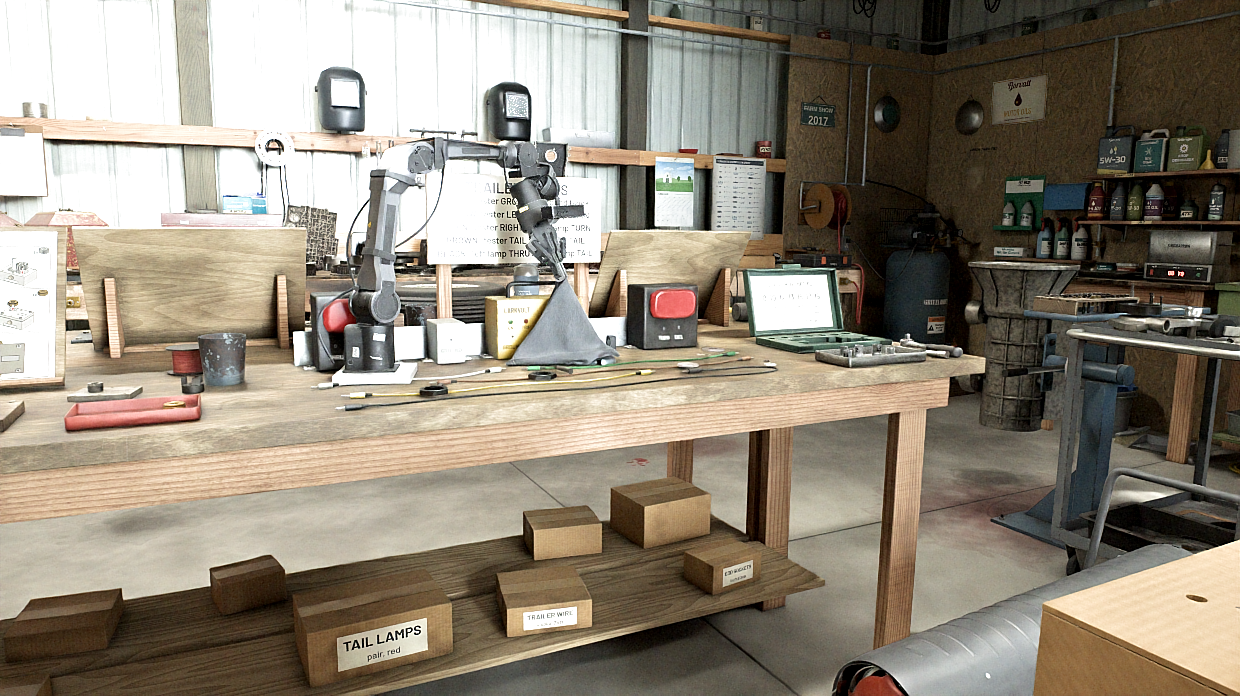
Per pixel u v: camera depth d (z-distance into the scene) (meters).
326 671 1.614
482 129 4.626
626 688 2.003
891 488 1.912
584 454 4.071
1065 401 2.543
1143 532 2.640
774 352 1.868
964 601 2.488
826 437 4.452
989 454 4.139
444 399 1.323
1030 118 5.243
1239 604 0.431
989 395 3.238
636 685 2.016
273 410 1.233
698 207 5.350
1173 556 1.631
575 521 2.298
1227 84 4.193
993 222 5.549
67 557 2.730
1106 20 4.751
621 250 2.157
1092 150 4.882
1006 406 3.194
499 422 1.312
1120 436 4.347
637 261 2.205
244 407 1.250
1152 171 4.401
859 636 2.270
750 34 5.226
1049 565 2.760
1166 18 4.446
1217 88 4.238
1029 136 5.260
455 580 2.110
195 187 3.926
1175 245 4.030
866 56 5.633
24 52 3.622
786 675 2.067
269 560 2.025
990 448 4.254
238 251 1.766
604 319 1.919
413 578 1.844
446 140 1.512
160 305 1.778
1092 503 2.957
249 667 1.677
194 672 1.654
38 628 1.701
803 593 2.538
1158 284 4.012
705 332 2.213
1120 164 4.547
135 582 2.550
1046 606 0.432
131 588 2.507
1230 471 3.866
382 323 1.469
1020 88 5.294
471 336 1.778
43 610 1.780
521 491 3.492
